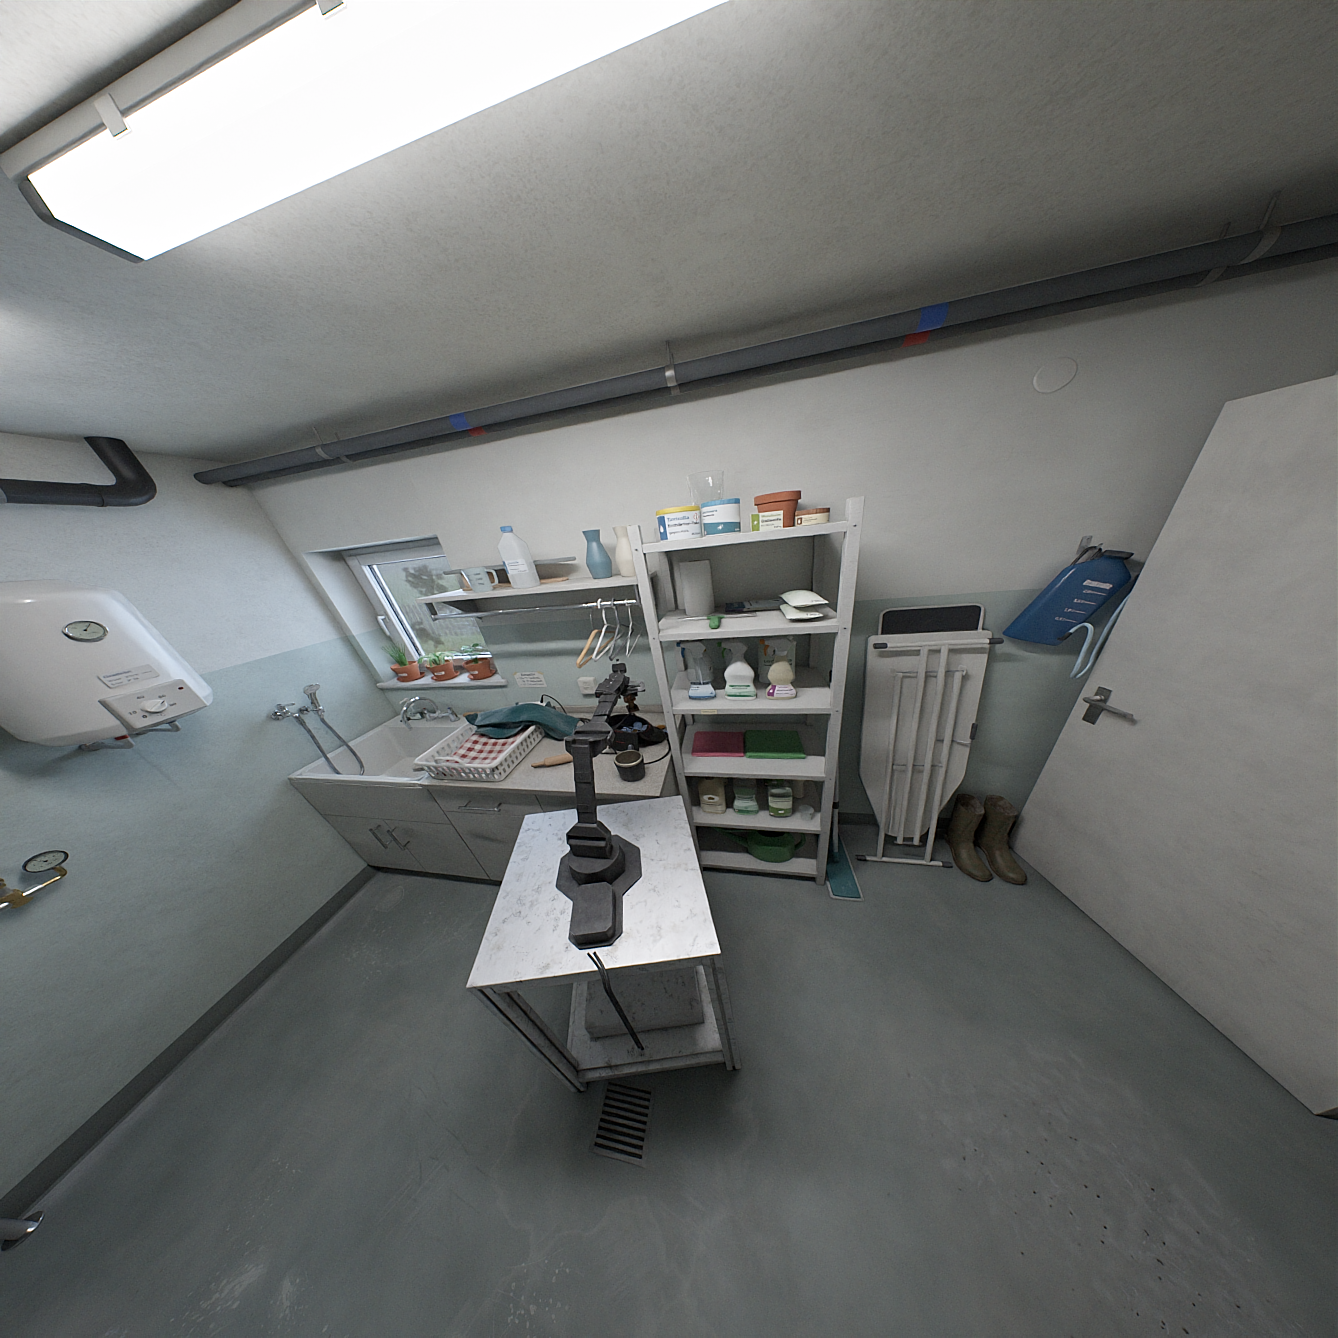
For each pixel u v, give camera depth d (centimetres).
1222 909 97.4
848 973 125.0
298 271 58.5
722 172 50.4
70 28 31.3
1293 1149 83.3
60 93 35.2
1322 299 78.3
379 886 181.3
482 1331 73.8
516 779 131.0
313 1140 101.5
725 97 41.8
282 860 151.8
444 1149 97.3
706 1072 105.8
